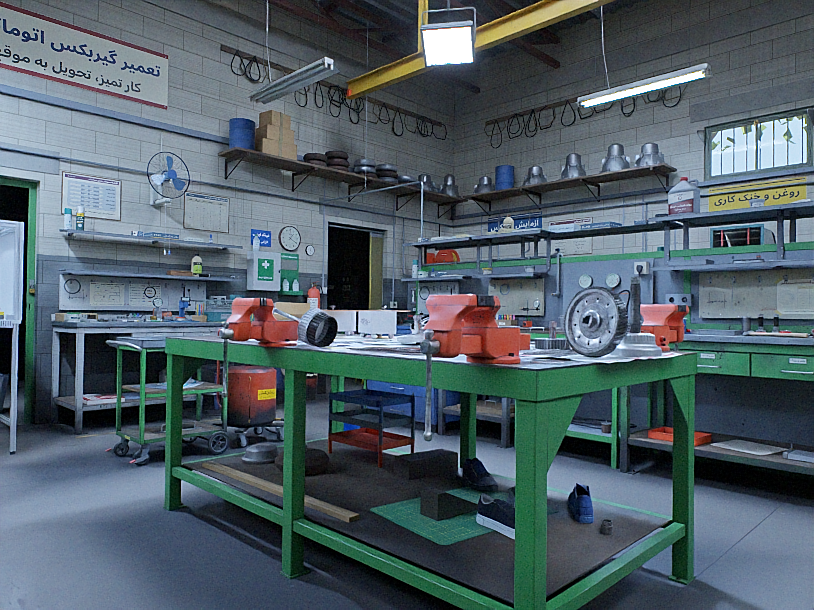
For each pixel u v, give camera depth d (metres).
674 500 2.243
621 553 2.469
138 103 5.672
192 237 6.051
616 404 3.832
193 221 6.052
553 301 4.835
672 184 6.694
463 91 8.861
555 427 1.546
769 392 3.743
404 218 8.220
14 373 4.027
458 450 4.299
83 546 2.471
